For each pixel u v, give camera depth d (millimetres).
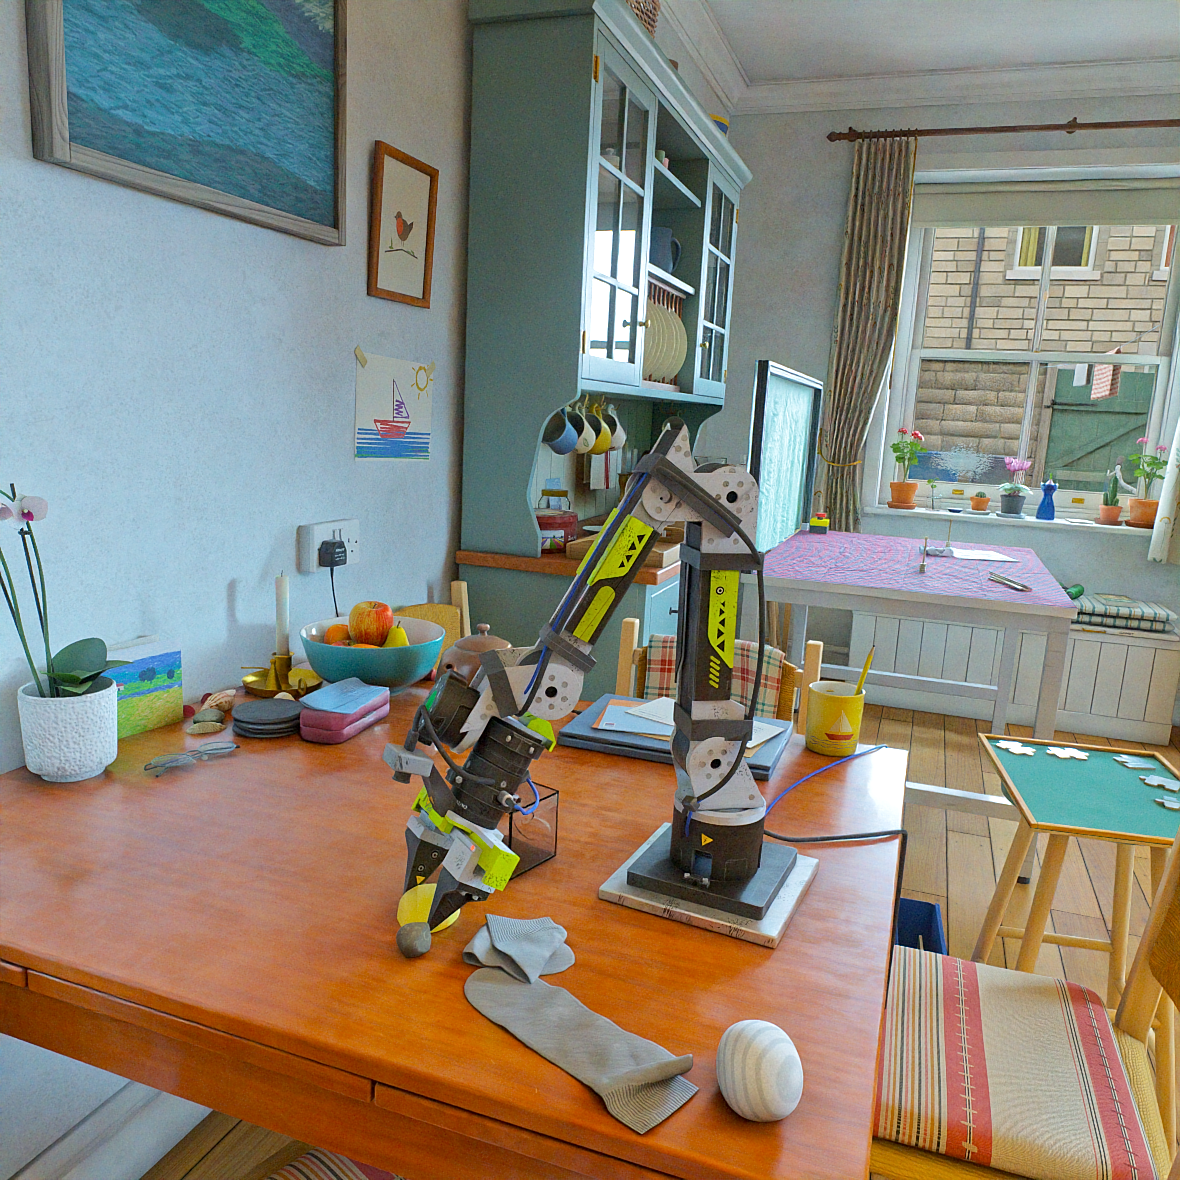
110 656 1290
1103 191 4041
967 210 4229
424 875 930
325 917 892
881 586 2626
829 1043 748
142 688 1339
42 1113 1318
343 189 1666
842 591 2638
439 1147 717
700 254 2999
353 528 1818
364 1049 713
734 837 936
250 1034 742
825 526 3781
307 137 1575
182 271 1387
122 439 1319
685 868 957
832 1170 620
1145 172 3941
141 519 1368
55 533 1234
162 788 1162
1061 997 1249
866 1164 627
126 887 927
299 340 1656
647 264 2473
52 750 1137
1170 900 1212
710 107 4034
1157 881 1552
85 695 1143
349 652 1477
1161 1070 1566
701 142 2832
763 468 2928
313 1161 919
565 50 1987
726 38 3728
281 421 1635
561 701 883
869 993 817
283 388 1630
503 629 2255
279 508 1657
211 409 1475
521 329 2123
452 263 2126
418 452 2078
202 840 1032
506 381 2156
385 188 1820
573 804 1178
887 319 4162
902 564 3068
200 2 1327
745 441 4586
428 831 924
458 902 867
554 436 2284
